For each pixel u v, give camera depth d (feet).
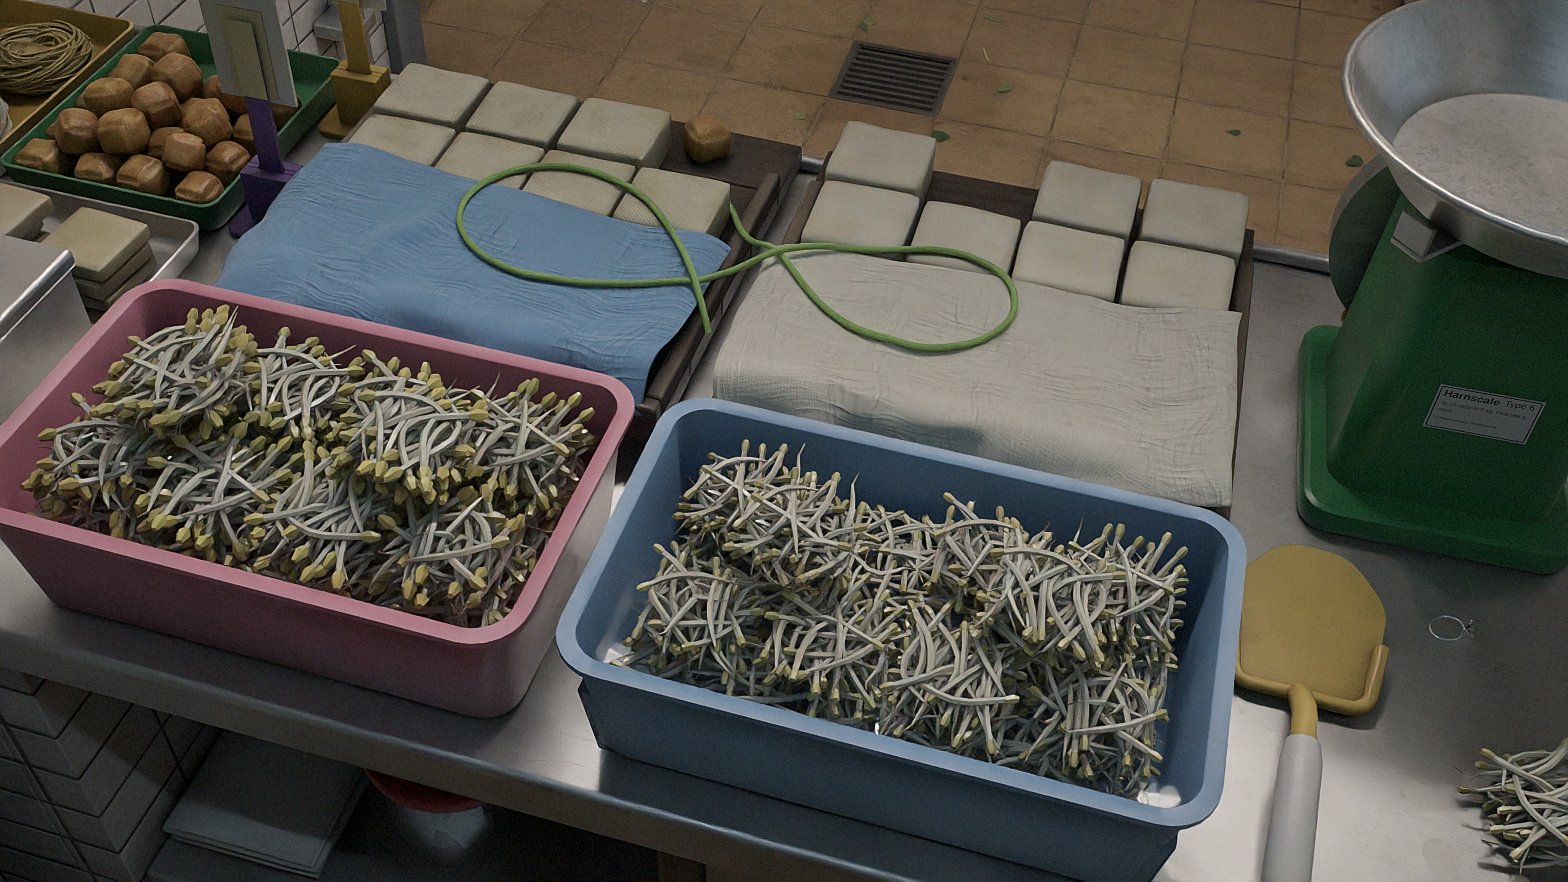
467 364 3.075
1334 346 3.459
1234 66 9.403
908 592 2.822
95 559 2.776
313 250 3.435
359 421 2.974
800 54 9.355
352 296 3.329
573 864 3.890
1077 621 2.680
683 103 8.948
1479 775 2.767
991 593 2.602
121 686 2.954
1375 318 3.134
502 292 3.347
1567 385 2.937
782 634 2.732
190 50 4.328
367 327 3.109
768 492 2.689
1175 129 8.907
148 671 2.905
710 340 3.601
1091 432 3.059
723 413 2.970
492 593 2.763
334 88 4.073
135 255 3.601
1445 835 2.738
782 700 2.631
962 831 2.622
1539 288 2.821
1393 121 2.978
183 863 3.861
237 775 3.950
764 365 3.162
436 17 9.531
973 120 8.912
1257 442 3.417
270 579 2.649
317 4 7.845
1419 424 3.081
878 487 2.976
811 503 2.728
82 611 2.997
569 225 3.524
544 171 3.675
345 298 3.328
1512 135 2.988
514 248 3.461
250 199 3.785
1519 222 2.539
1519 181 2.882
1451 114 3.034
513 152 3.724
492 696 2.766
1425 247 2.717
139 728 3.678
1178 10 9.852
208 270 3.725
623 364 3.213
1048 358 3.212
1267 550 3.195
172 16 6.716
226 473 2.805
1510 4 3.065
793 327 3.261
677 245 3.455
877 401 3.107
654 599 2.635
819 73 9.213
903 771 2.517
